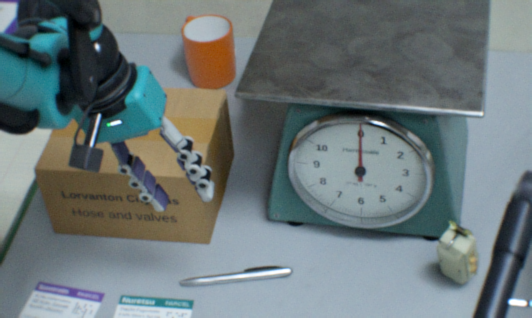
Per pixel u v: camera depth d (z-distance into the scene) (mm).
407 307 1062
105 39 845
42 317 1088
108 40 851
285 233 1170
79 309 1094
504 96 1356
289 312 1070
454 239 1022
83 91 729
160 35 1552
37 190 1269
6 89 652
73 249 1175
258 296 1092
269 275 1106
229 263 1137
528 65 1412
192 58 1383
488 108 1336
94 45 832
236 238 1170
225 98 1213
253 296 1093
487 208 1177
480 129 1301
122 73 862
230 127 1255
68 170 1113
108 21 1564
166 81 1447
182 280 1110
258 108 1375
